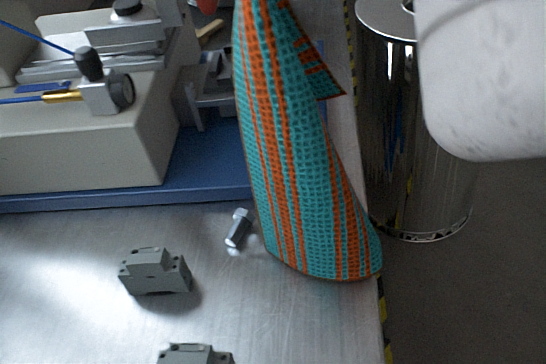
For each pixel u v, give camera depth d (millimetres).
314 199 498
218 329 563
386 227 1508
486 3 73
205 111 806
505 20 69
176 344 486
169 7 647
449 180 1310
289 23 440
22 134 651
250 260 627
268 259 624
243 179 695
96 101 634
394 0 1171
